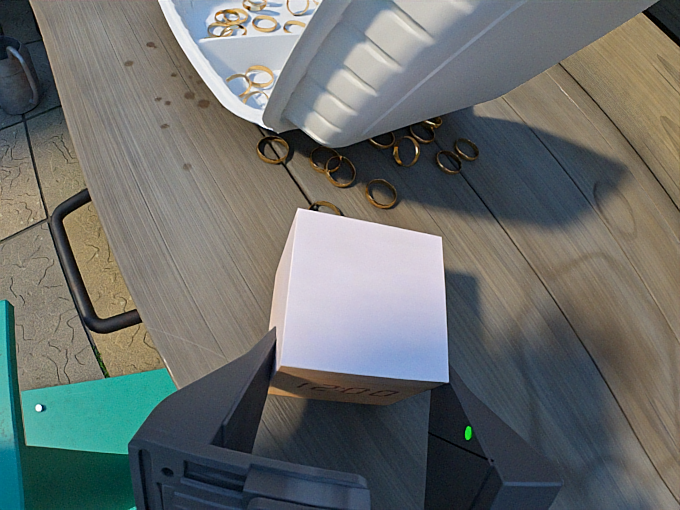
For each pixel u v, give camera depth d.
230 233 0.221
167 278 0.201
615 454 0.225
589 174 0.342
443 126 0.307
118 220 0.206
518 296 0.256
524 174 0.310
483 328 0.238
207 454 0.091
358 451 0.190
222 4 0.299
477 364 0.227
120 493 0.542
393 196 0.262
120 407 0.884
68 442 0.806
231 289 0.208
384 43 0.121
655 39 0.326
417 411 0.206
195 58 0.230
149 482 0.096
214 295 0.204
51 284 0.962
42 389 0.836
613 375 0.252
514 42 0.133
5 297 0.903
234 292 0.208
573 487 0.208
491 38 0.119
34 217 1.019
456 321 0.235
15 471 0.160
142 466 0.094
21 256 0.962
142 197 0.216
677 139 0.349
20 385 0.830
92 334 0.947
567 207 0.310
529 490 0.098
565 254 0.286
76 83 0.236
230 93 0.222
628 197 0.350
